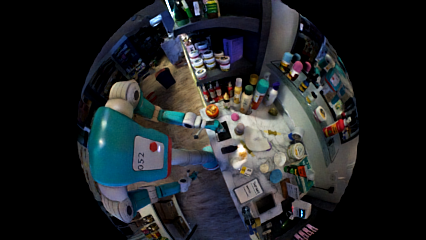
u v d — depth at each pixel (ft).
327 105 0.560
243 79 2.194
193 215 3.545
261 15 0.447
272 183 1.342
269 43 1.028
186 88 6.371
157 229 1.363
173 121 1.194
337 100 0.349
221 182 4.052
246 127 1.648
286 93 1.372
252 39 1.019
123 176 0.321
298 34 0.368
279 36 0.722
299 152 1.227
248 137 1.647
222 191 3.892
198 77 1.438
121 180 0.292
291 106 1.379
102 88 2.632
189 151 1.732
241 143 1.666
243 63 1.510
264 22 0.561
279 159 1.449
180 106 5.866
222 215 3.422
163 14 3.354
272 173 1.392
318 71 0.484
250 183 1.389
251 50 1.247
